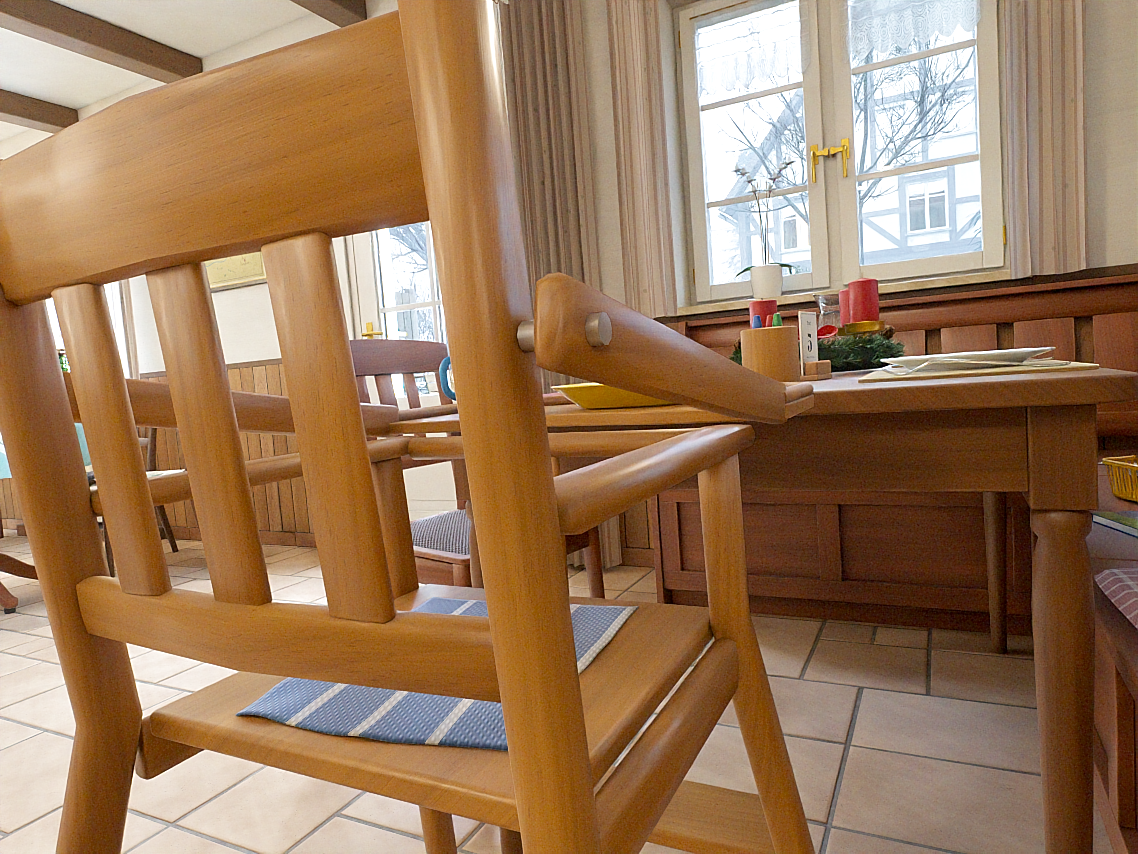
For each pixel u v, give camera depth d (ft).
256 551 1.164
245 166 0.979
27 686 6.920
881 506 6.663
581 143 8.889
